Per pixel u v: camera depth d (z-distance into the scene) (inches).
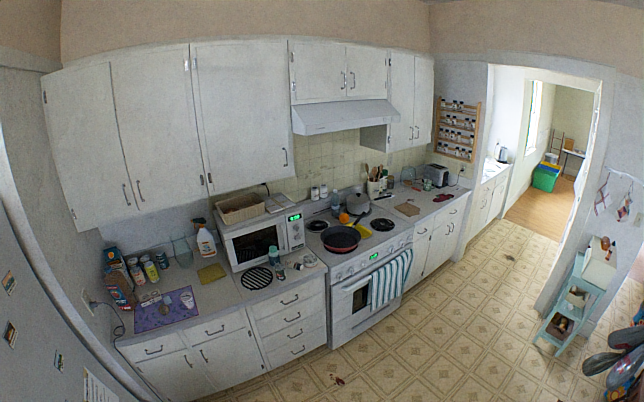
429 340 68.85
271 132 52.04
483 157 85.95
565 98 179.37
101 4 32.51
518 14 54.78
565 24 42.60
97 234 44.91
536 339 55.28
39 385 10.28
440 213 80.54
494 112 121.76
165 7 41.15
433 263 90.85
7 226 15.30
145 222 53.27
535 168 171.53
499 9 59.65
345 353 68.25
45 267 21.36
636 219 34.48
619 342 24.63
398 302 79.97
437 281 93.87
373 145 77.39
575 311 45.36
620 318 44.85
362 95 62.02
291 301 52.33
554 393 36.68
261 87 47.81
